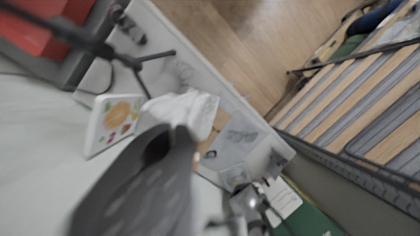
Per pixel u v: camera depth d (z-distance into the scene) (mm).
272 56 1111
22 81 264
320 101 663
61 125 249
